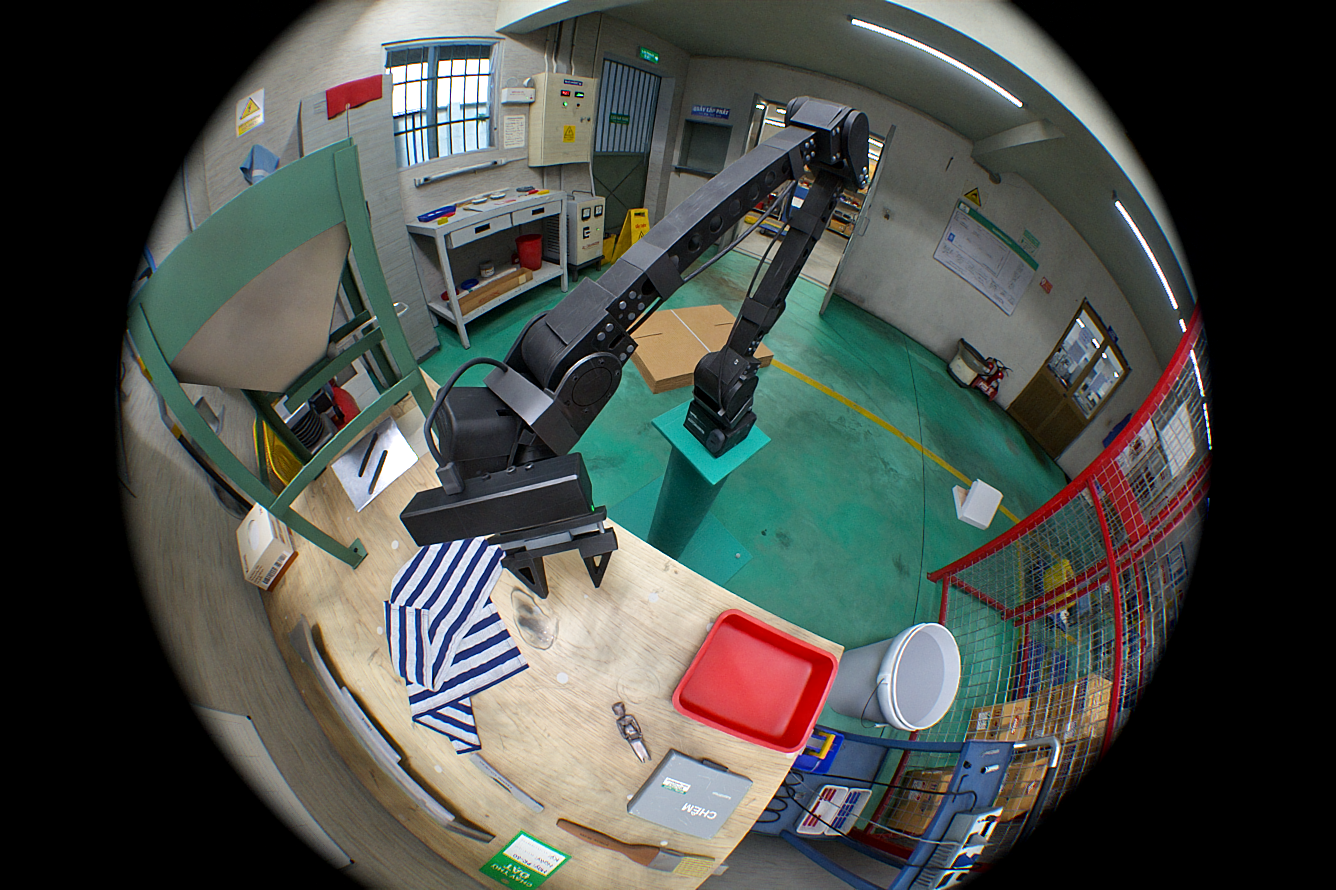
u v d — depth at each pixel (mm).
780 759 227
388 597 284
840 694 746
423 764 149
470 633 288
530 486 154
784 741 233
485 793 151
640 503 1298
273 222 73
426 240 1401
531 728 231
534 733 228
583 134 1804
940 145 1453
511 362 239
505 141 1477
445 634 271
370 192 774
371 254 186
